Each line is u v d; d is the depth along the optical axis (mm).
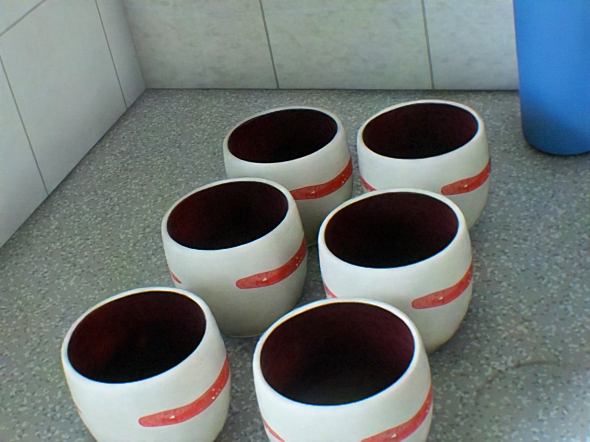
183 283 602
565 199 677
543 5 662
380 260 618
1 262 770
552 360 548
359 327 524
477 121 644
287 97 906
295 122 722
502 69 817
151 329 579
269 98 912
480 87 834
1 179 786
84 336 553
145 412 498
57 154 854
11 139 796
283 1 869
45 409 610
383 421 451
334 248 593
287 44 892
